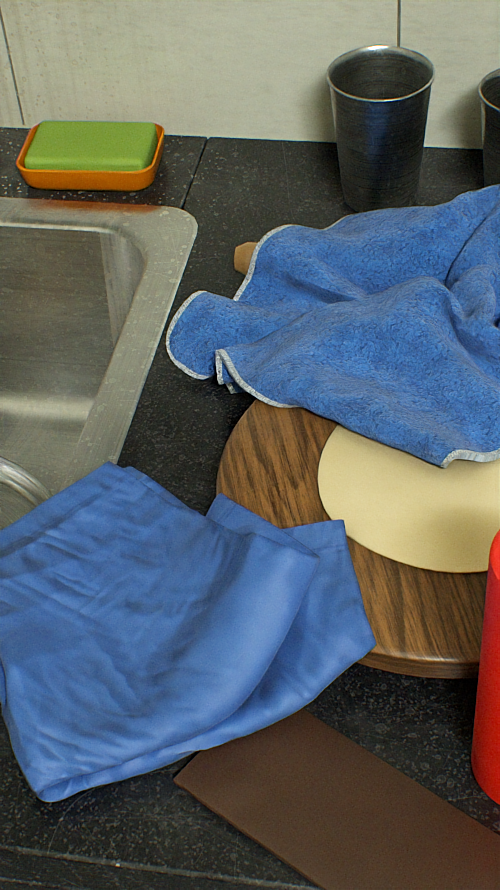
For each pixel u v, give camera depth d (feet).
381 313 2.643
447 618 2.247
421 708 2.265
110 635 2.373
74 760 2.135
